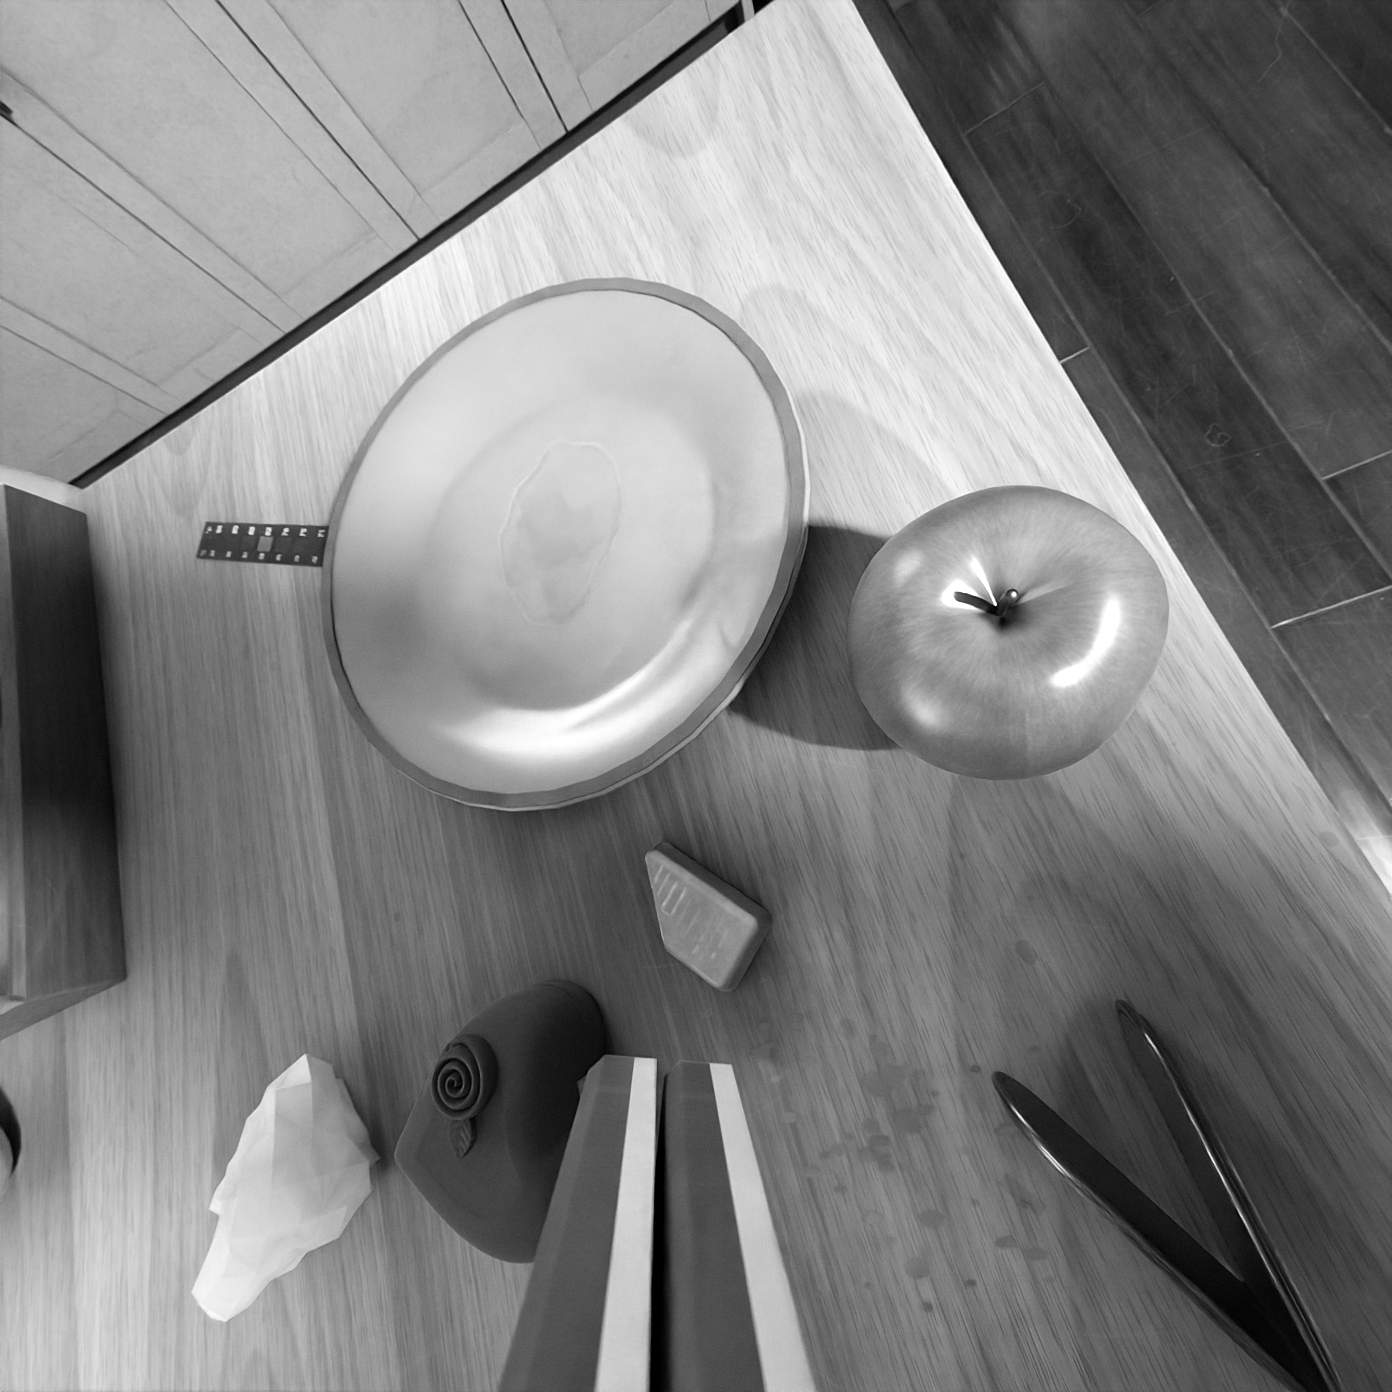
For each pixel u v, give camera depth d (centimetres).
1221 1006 15.7
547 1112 17.7
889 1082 17.8
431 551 26.4
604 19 109.4
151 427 159.4
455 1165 17.8
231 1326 23.7
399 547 26.2
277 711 28.6
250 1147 20.1
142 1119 27.0
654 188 26.4
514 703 23.7
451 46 106.8
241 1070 25.7
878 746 19.5
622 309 23.4
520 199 28.9
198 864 28.6
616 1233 5.1
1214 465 84.5
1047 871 17.4
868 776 19.5
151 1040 27.6
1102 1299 15.6
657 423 23.7
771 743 20.7
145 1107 27.0
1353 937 15.2
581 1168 5.9
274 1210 19.3
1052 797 17.7
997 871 17.8
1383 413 79.6
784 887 19.8
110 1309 25.7
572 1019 19.5
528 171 132.0
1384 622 76.0
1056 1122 15.6
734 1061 19.4
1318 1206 14.7
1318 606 78.3
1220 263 88.6
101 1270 26.2
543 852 22.8
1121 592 12.4
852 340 22.1
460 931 23.4
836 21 24.7
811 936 19.2
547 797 20.6
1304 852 15.7
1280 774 16.1
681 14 111.3
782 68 25.2
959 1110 17.2
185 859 28.9
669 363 22.8
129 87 101.4
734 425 21.4
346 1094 23.4
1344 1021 15.0
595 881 21.9
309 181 117.5
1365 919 15.2
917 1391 16.5
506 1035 18.1
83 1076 28.6
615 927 21.4
